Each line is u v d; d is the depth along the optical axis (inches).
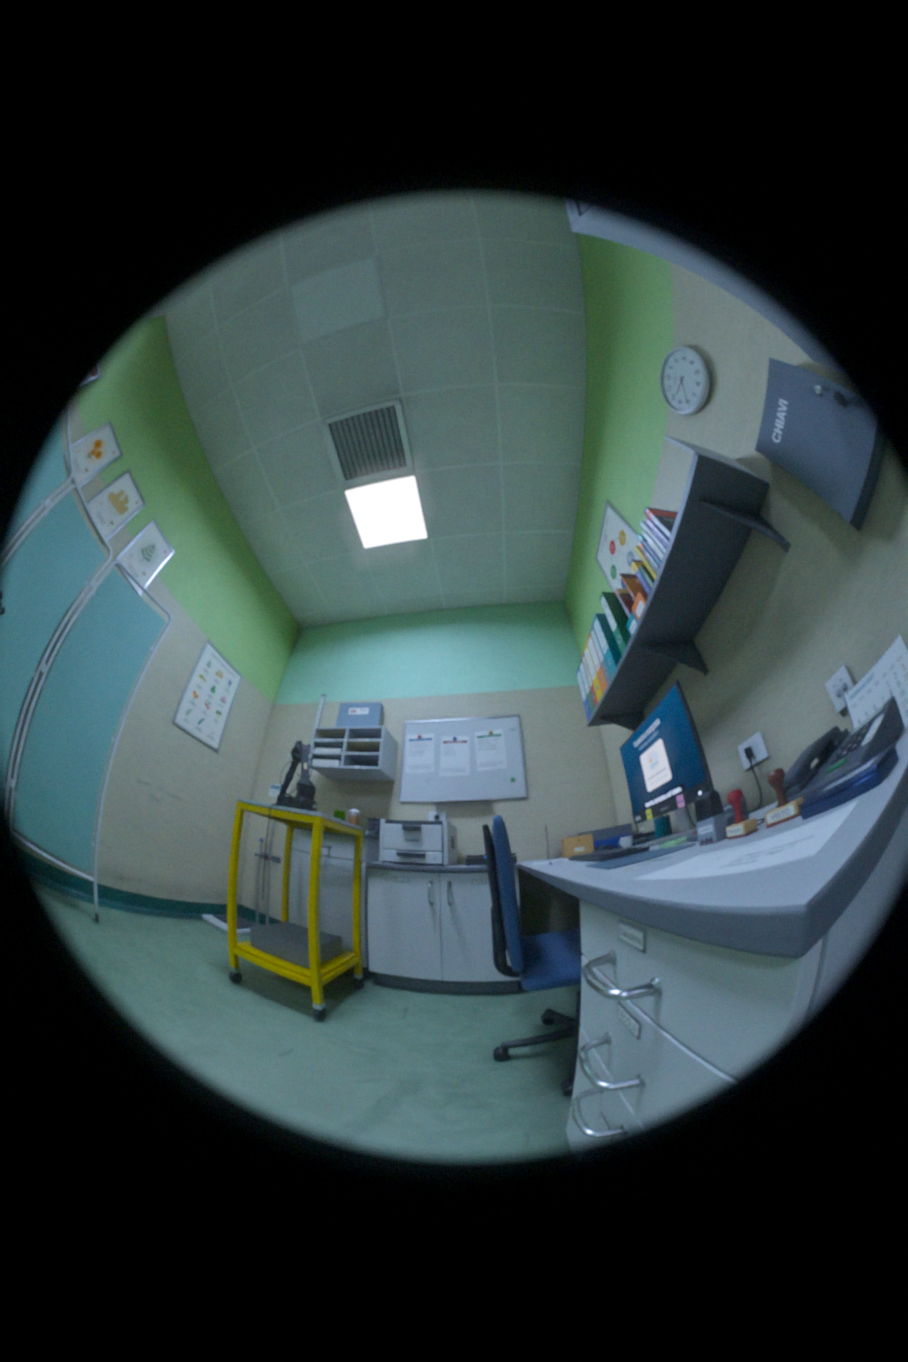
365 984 35.04
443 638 107.00
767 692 21.71
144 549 37.29
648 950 5.58
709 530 21.68
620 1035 4.39
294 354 33.57
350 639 111.98
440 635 107.96
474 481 73.43
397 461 66.45
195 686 59.86
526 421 57.70
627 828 55.20
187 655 57.18
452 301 28.35
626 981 6.06
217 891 49.11
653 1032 2.96
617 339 25.68
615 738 70.42
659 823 39.18
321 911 45.34
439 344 39.20
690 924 3.52
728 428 16.66
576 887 12.53
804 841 3.11
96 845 13.79
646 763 36.51
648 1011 3.88
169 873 35.37
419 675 98.92
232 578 74.95
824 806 4.03
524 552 94.39
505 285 23.71
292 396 44.22
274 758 85.50
